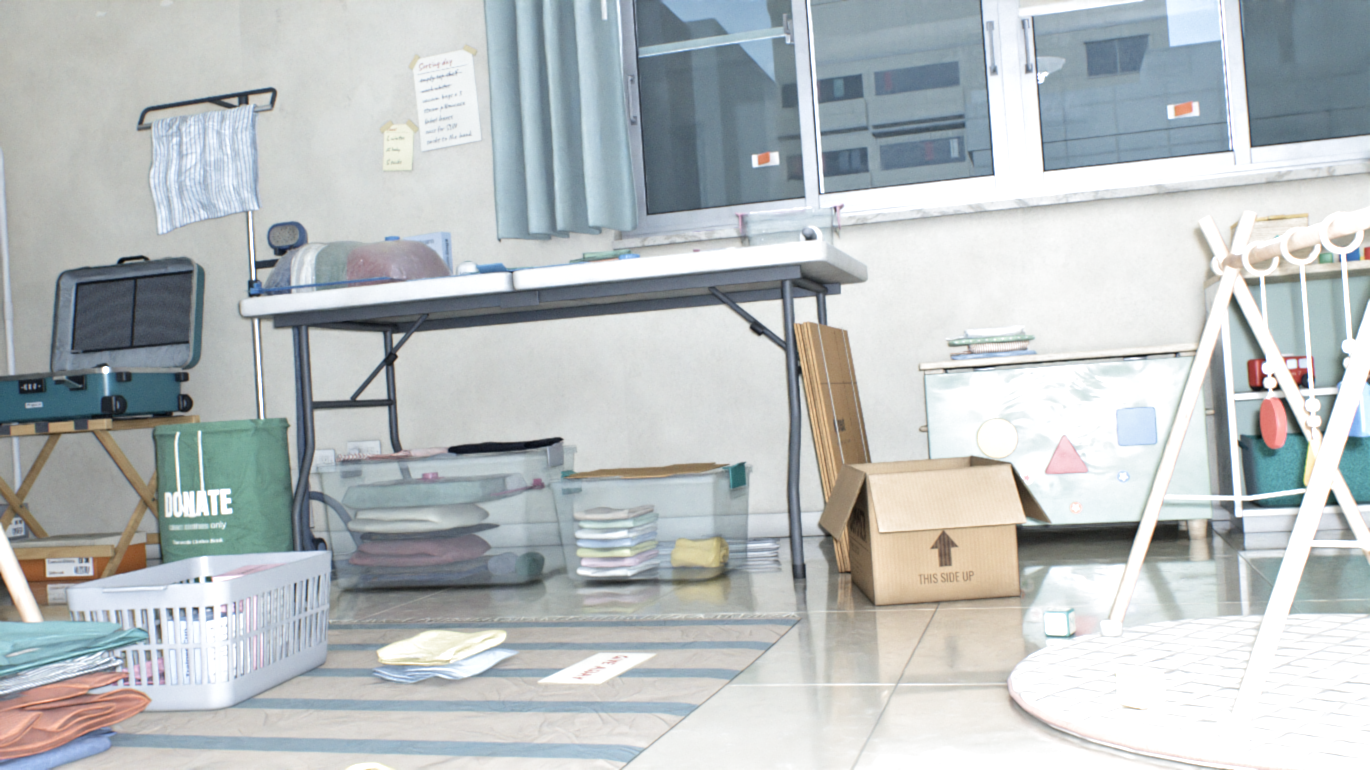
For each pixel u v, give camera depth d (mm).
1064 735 1449
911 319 3625
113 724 1802
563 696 1801
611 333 3878
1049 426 3125
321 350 4159
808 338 2918
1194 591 2331
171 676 1920
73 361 4304
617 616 2490
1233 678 1566
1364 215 1380
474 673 1963
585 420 3902
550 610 2631
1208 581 2430
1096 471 3094
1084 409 3102
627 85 3940
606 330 3882
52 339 4262
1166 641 1811
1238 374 3364
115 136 4386
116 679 1686
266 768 1515
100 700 1632
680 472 2885
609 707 1716
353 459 3268
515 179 3838
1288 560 1298
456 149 4022
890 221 3634
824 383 2962
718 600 2615
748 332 3758
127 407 3808
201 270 4199
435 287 3071
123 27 4376
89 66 4417
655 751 1501
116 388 3766
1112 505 3084
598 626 2367
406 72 4071
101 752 1642
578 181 3823
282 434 3250
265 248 4218
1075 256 3500
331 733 1670
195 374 4295
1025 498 2495
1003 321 3554
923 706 1627
